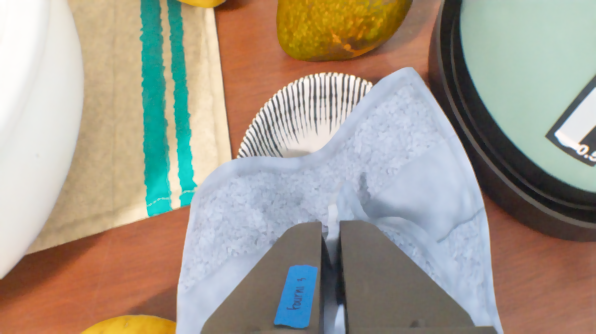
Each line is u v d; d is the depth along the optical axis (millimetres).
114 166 240
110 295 216
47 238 226
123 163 240
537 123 181
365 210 189
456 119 220
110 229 229
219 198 181
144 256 223
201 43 268
